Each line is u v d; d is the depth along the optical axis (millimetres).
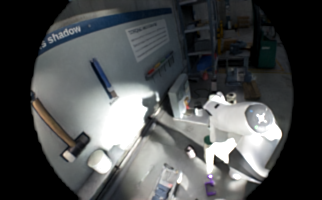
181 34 1461
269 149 244
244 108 255
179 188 610
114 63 644
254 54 2944
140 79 848
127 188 671
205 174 635
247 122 238
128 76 744
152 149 870
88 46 506
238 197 480
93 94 549
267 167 1157
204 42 1524
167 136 933
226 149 709
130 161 796
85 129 519
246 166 245
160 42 1057
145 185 667
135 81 803
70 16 428
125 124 745
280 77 2400
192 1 1237
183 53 1598
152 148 878
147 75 884
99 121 584
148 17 877
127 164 771
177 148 825
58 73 408
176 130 959
